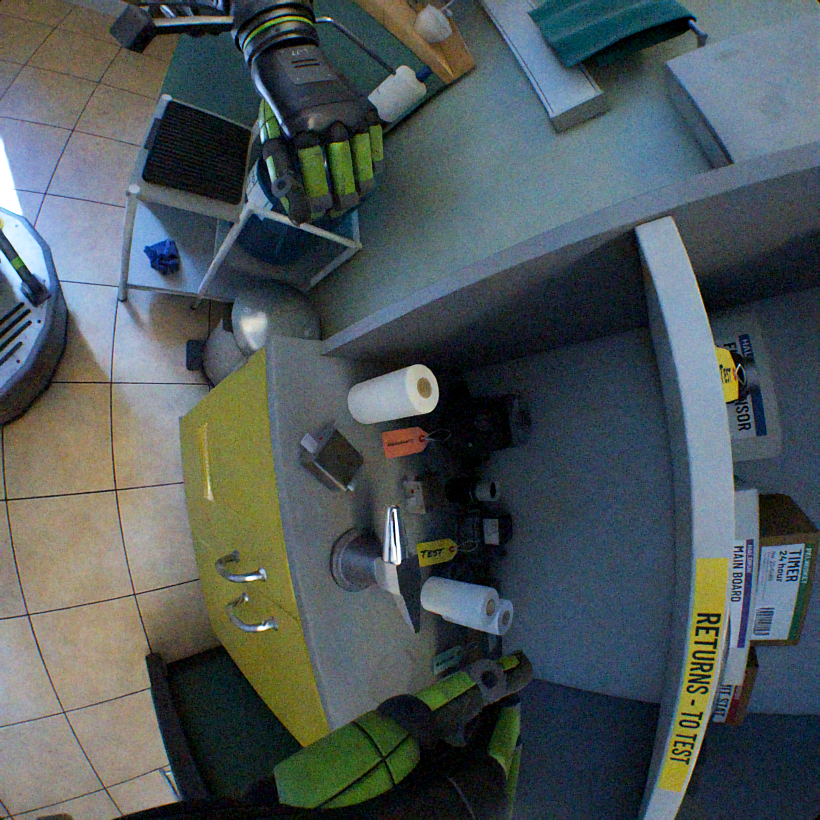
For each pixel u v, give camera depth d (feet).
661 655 1.057
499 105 1.655
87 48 1.658
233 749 1.274
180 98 1.510
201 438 1.818
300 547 0.979
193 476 2.103
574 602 1.391
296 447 1.037
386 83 1.409
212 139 1.642
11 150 1.360
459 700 0.269
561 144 1.427
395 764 0.182
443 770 0.186
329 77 0.515
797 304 0.736
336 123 0.544
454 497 1.547
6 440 1.519
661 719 0.698
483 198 1.810
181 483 2.641
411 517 1.383
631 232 0.507
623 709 1.068
